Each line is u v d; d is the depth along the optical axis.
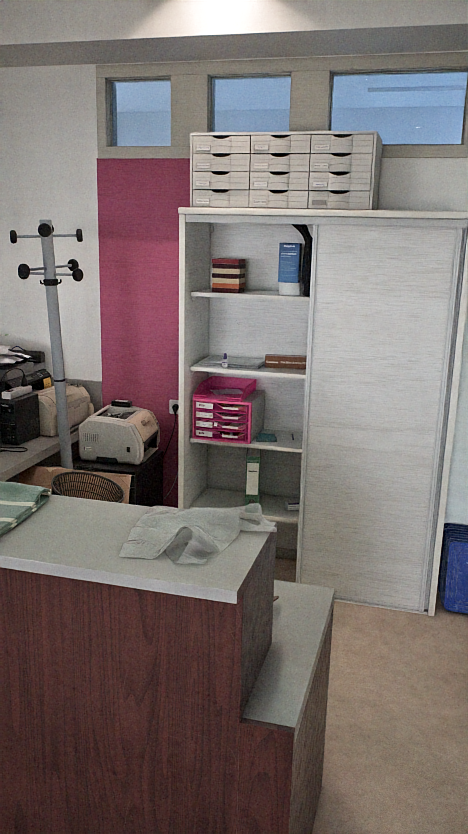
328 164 3.237
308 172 3.274
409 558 3.590
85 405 4.133
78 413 4.068
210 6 3.175
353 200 3.252
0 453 3.610
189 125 3.749
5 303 4.298
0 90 3.983
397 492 3.523
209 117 3.743
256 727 1.652
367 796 2.433
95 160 3.940
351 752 2.640
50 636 1.743
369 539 3.620
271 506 3.949
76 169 3.980
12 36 3.438
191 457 3.883
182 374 3.640
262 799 1.697
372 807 2.387
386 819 2.339
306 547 3.721
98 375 4.254
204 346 3.930
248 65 3.601
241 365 3.716
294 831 1.813
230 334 3.960
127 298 4.079
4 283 4.267
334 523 3.648
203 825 1.762
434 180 3.521
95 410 4.293
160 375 4.142
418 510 3.518
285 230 3.745
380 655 3.259
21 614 1.749
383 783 2.493
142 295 4.052
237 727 1.666
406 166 3.538
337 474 3.581
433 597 3.582
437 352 3.311
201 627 1.625
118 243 4.013
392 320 3.329
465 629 3.495
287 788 1.671
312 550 3.716
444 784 2.496
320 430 3.548
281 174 3.491
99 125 3.872
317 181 3.264
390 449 3.480
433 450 3.426
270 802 1.693
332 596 2.255
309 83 3.548
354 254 3.301
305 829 2.074
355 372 3.433
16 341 4.341
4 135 4.041
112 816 1.832
